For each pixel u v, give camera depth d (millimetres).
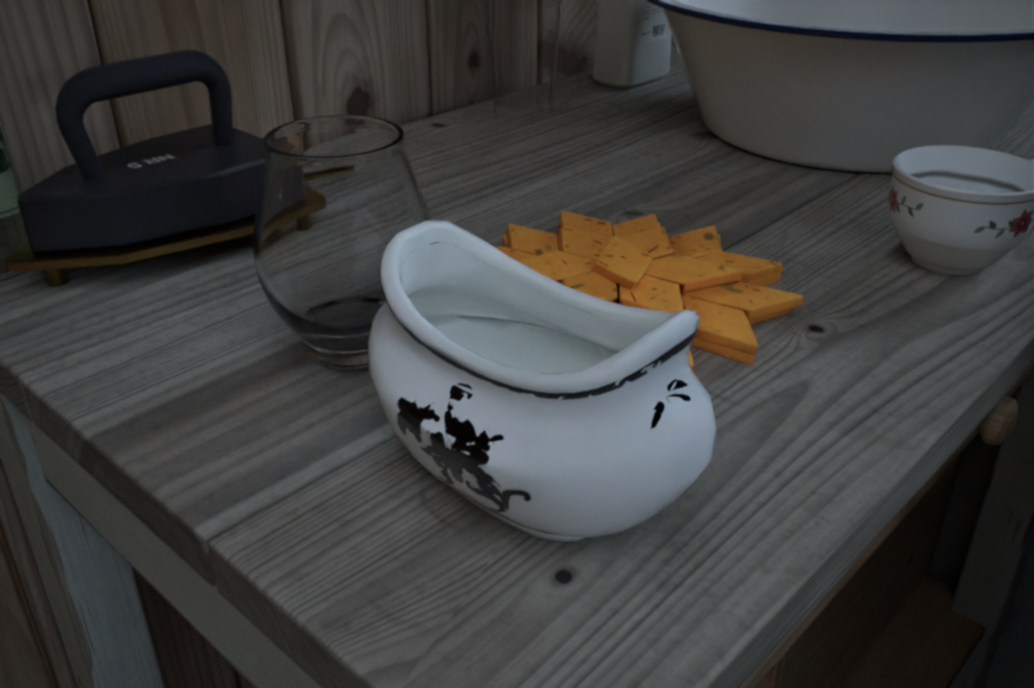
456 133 801
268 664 456
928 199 531
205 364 475
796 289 545
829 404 442
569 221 602
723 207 654
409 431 351
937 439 421
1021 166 563
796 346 488
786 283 552
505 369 323
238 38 710
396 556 354
